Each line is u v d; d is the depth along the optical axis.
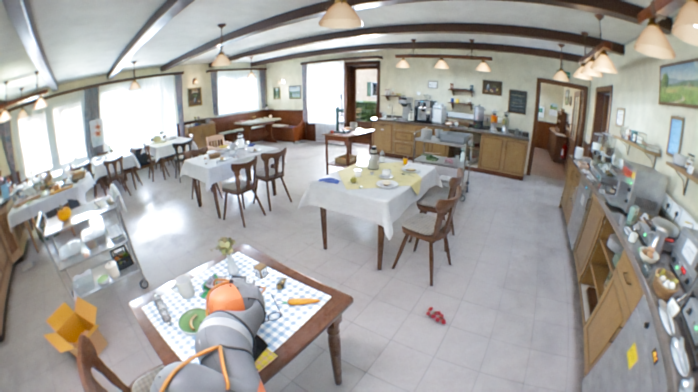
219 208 3.437
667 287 0.649
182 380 0.293
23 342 0.757
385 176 2.703
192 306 1.023
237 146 3.864
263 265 1.271
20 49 0.961
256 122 7.497
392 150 6.485
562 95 7.602
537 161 6.685
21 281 1.361
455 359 1.540
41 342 0.910
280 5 2.725
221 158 3.429
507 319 1.824
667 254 0.923
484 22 3.129
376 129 6.543
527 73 4.801
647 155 1.585
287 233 3.172
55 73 2.487
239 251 1.479
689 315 0.422
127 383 1.050
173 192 4.355
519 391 1.200
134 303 0.954
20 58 1.124
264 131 8.908
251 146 4.217
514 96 5.115
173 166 6.047
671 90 1.145
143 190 4.432
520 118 5.198
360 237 3.116
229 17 2.900
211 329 0.482
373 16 3.415
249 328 0.555
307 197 2.619
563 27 2.439
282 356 0.845
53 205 2.155
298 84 8.255
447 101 6.007
